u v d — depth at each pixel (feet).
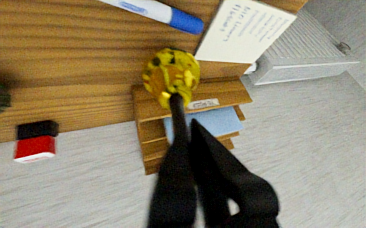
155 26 0.615
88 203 0.995
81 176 1.055
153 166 1.108
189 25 0.594
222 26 0.682
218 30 0.695
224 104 1.002
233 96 1.060
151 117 0.818
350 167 1.774
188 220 0.192
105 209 1.003
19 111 0.802
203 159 0.364
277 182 1.431
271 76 1.806
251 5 0.632
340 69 2.380
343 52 2.279
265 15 0.702
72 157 1.094
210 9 0.623
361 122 2.281
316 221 1.348
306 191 1.467
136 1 0.470
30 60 0.581
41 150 0.846
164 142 1.068
